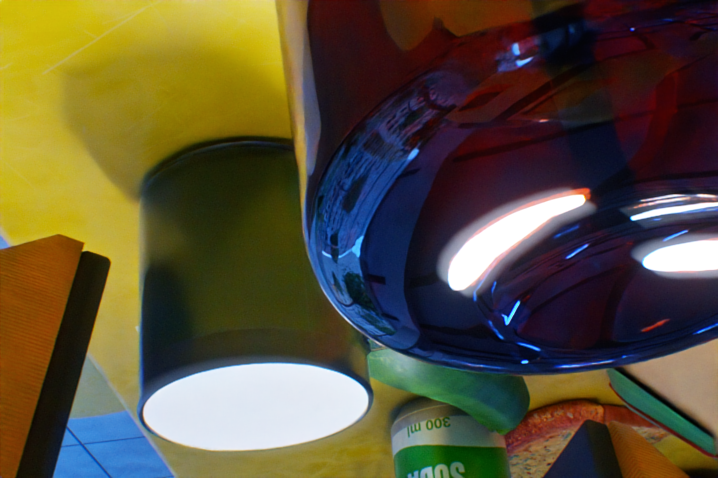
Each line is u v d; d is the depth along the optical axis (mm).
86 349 66
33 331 61
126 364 590
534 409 701
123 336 562
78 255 71
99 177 441
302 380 391
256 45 382
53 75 386
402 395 661
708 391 591
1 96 393
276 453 726
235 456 724
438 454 637
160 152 430
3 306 62
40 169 432
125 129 416
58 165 431
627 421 705
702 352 586
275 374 387
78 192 448
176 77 393
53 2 355
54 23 364
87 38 371
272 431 428
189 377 384
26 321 61
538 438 709
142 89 397
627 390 624
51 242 71
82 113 405
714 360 586
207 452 713
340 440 716
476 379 547
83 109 403
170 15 365
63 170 434
